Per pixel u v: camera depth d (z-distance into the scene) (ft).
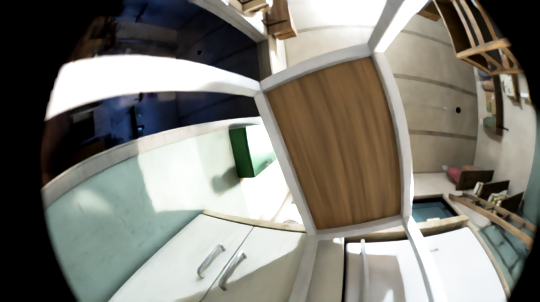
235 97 7.607
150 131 7.003
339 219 1.200
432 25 2.537
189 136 1.794
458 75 3.230
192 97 8.394
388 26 0.316
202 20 5.733
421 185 5.088
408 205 0.896
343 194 1.106
